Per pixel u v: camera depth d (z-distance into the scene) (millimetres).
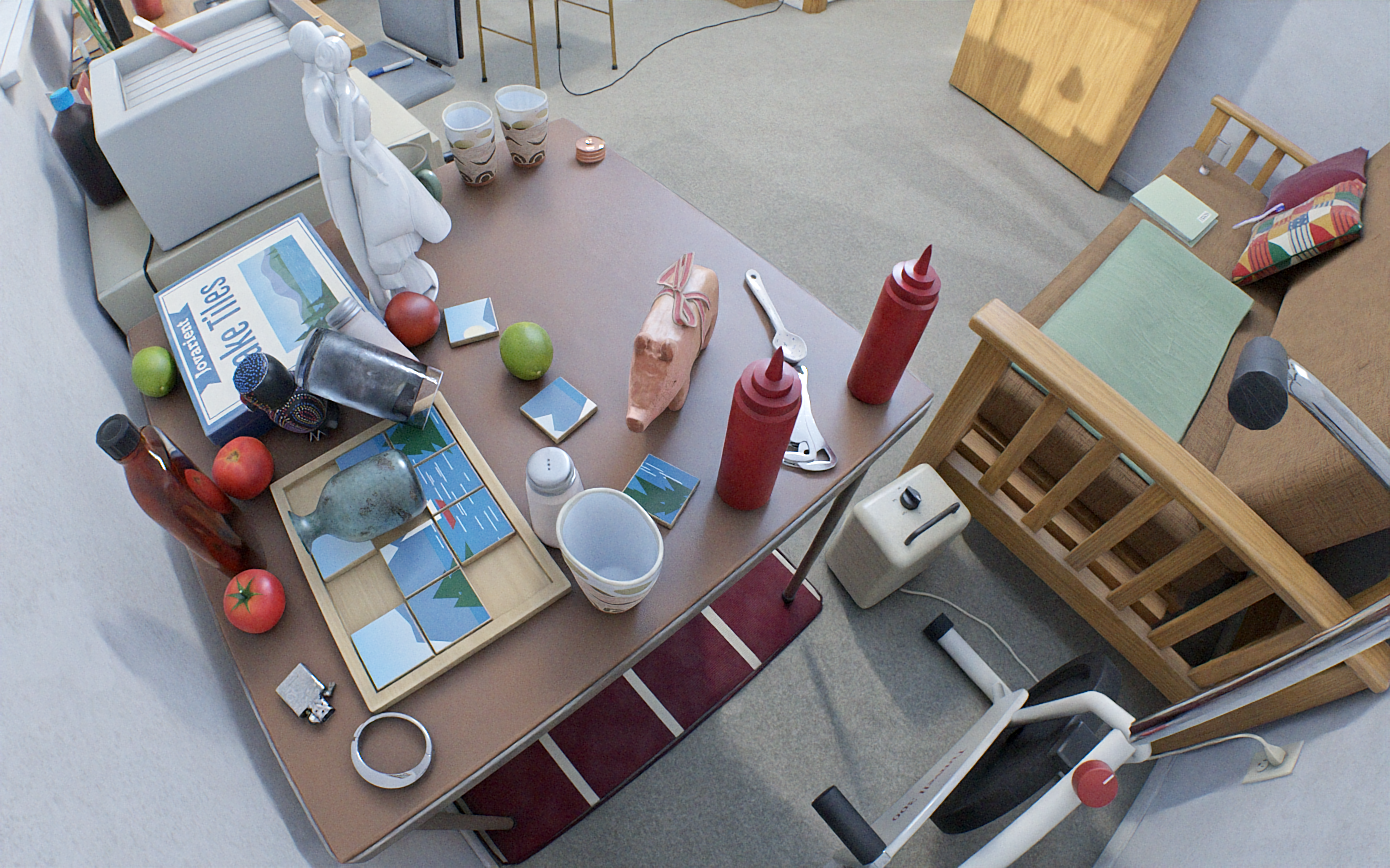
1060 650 1239
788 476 649
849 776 1094
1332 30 1406
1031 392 1116
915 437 1547
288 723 476
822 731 1144
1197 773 939
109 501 517
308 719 474
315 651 516
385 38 2782
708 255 833
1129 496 1022
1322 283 1095
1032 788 719
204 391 612
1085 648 1241
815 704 1174
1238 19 1645
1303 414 805
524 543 587
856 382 694
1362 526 648
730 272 816
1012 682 1200
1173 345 1200
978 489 1193
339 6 3088
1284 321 1145
